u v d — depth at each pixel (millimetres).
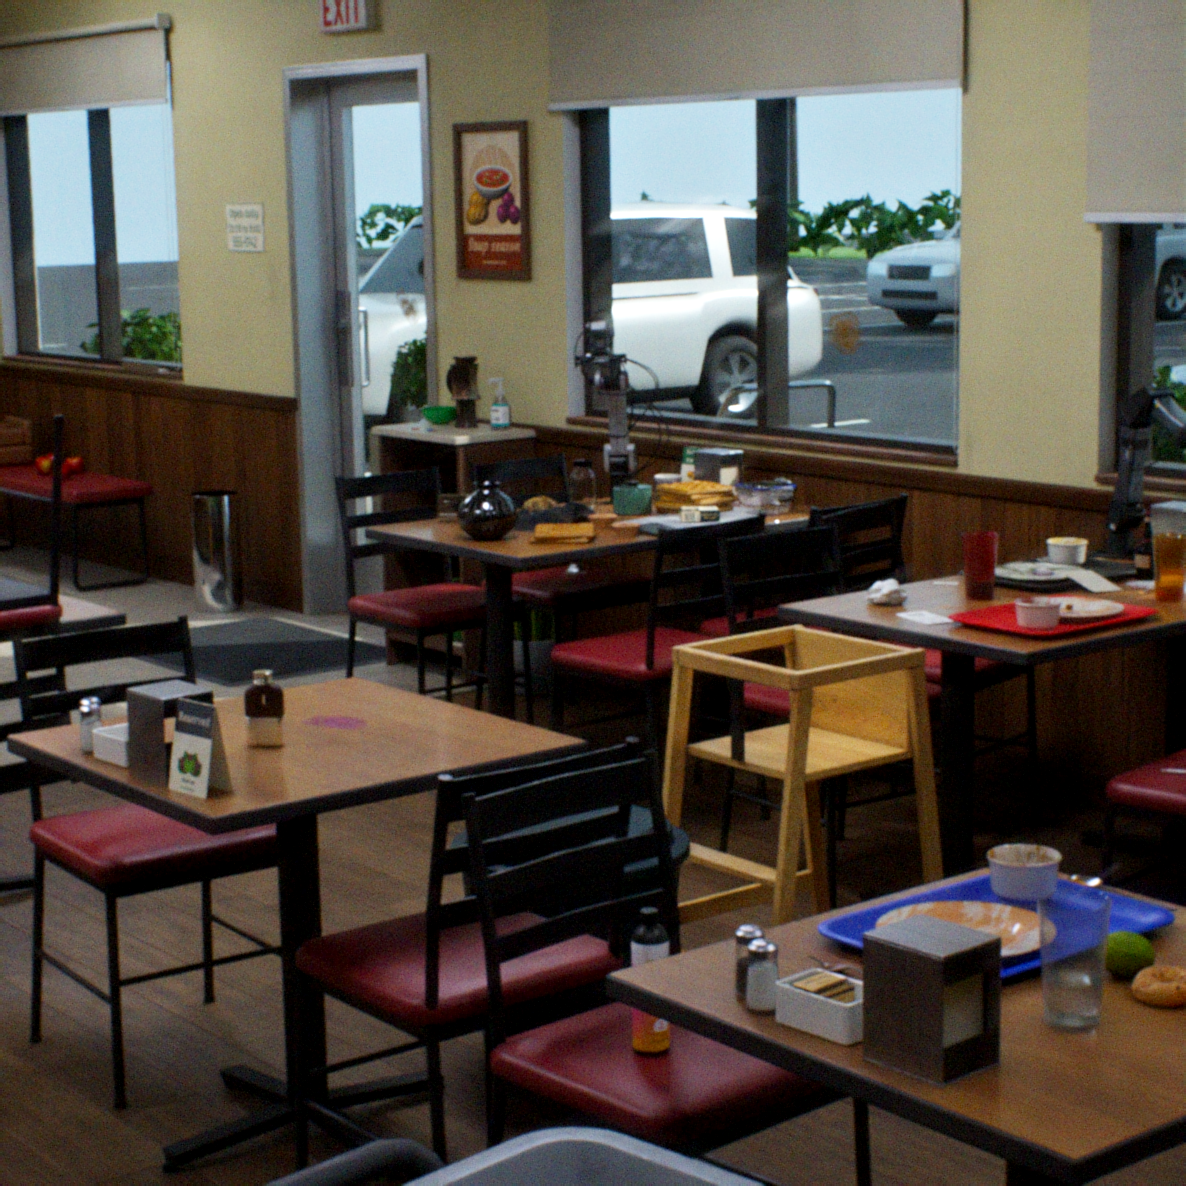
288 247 9405
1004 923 3094
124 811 4783
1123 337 6291
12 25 11090
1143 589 5611
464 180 8411
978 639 5050
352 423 9487
